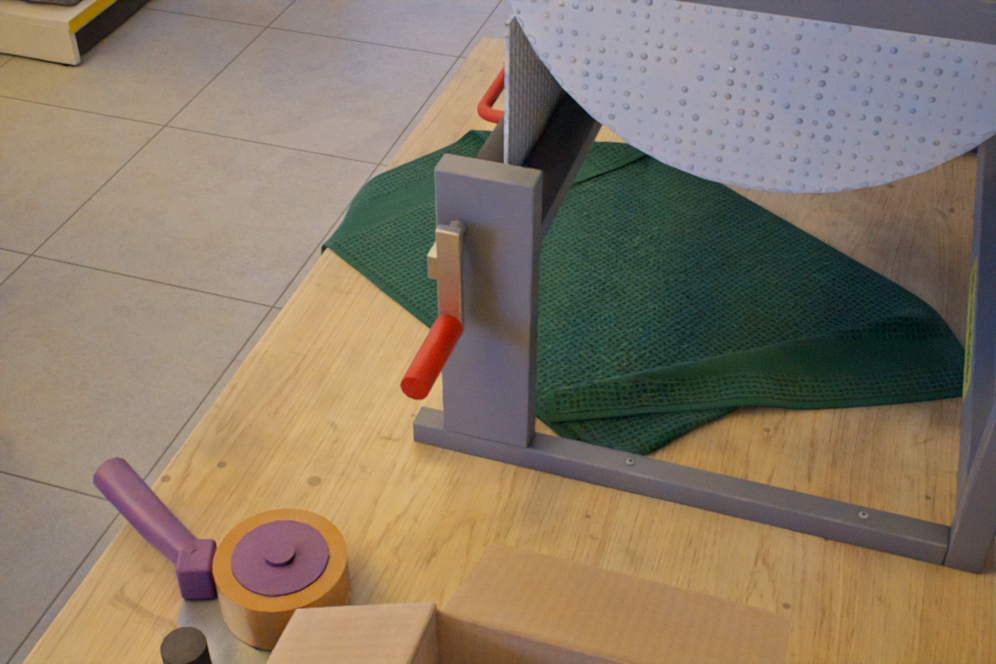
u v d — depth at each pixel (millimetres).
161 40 3644
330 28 3704
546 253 1376
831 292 1323
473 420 1111
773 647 775
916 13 767
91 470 2317
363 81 3456
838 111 882
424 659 760
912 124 871
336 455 1141
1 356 2564
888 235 1408
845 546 1059
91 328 2633
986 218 1293
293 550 976
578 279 1340
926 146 878
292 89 3421
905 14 770
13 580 2119
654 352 1248
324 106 3350
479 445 1129
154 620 999
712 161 939
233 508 1091
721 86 899
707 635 779
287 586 956
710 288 1328
